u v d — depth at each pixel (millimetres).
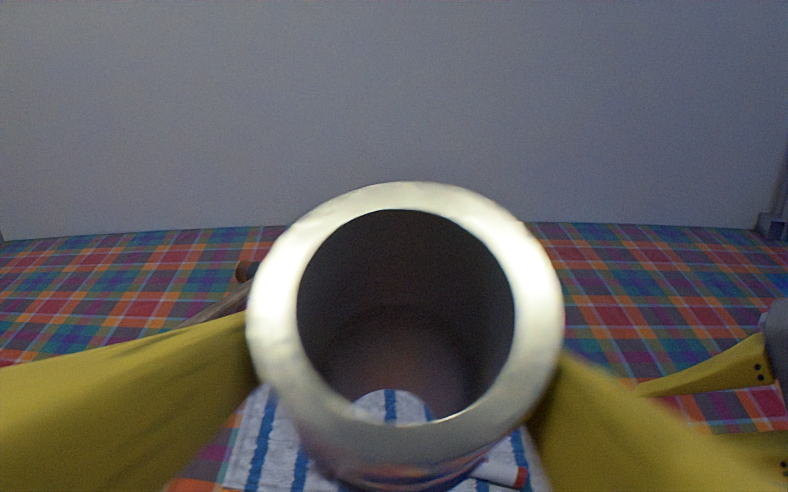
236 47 661
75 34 750
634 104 412
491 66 508
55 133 879
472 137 574
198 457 423
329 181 716
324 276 88
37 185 965
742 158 325
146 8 680
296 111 678
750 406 199
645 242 448
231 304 583
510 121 533
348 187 707
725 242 366
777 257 287
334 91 636
